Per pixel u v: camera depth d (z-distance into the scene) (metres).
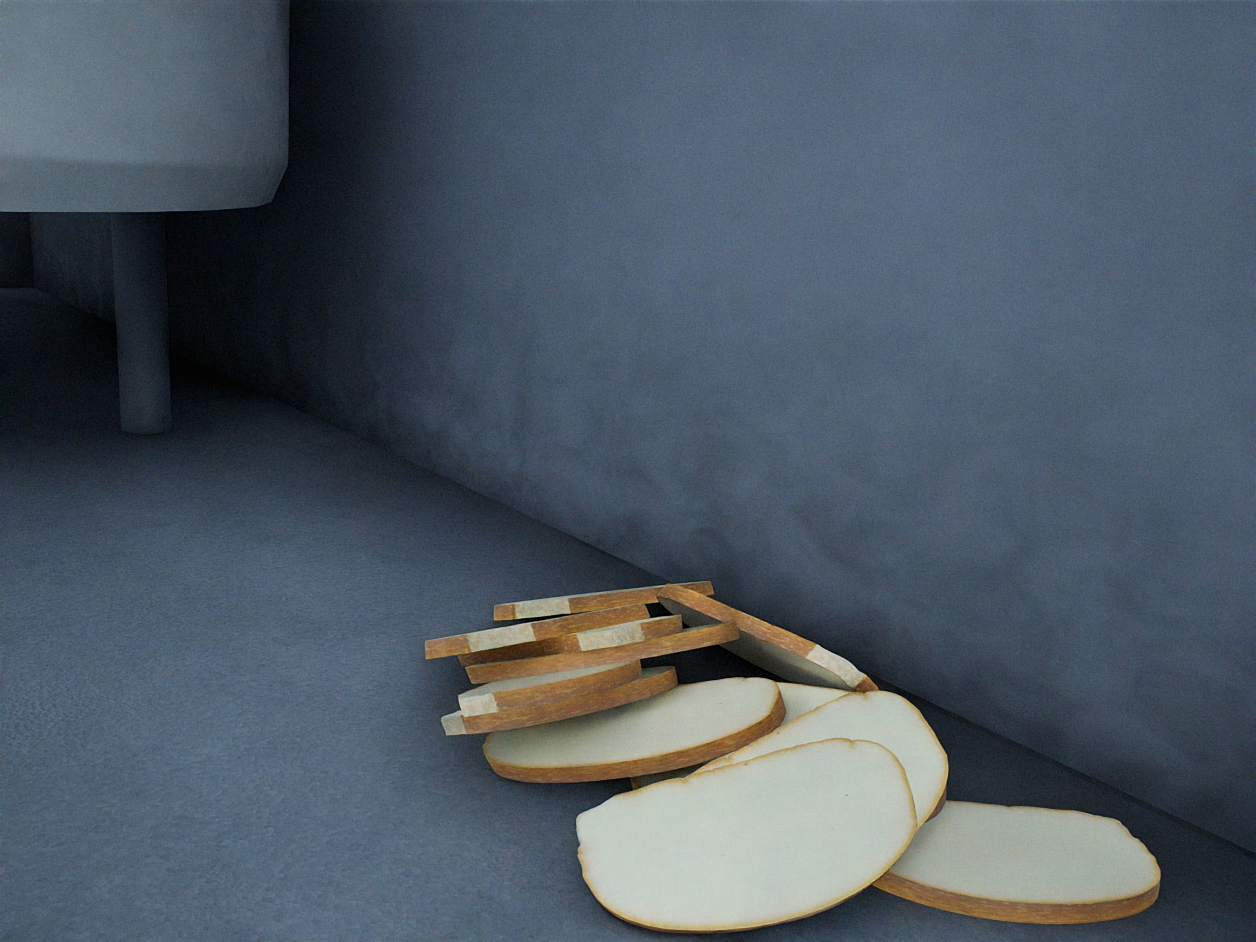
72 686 0.448
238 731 0.424
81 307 1.344
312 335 0.890
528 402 0.683
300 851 0.356
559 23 0.604
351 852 0.357
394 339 0.793
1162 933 0.349
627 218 0.588
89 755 0.401
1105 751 0.432
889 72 0.455
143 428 0.821
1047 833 0.386
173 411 0.895
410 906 0.334
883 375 0.482
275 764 0.404
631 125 0.574
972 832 0.383
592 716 0.423
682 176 0.553
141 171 0.533
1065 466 0.425
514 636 0.409
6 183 0.484
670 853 0.344
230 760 0.404
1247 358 0.370
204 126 0.564
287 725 0.431
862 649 0.516
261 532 0.638
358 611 0.541
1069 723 0.442
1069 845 0.380
